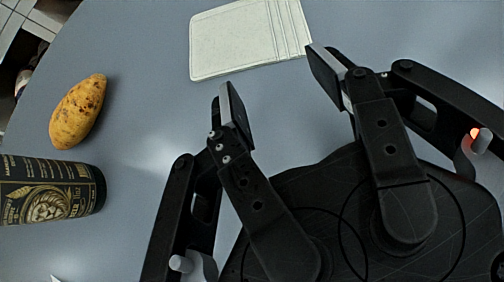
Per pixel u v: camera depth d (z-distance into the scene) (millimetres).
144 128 204
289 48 174
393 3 161
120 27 243
